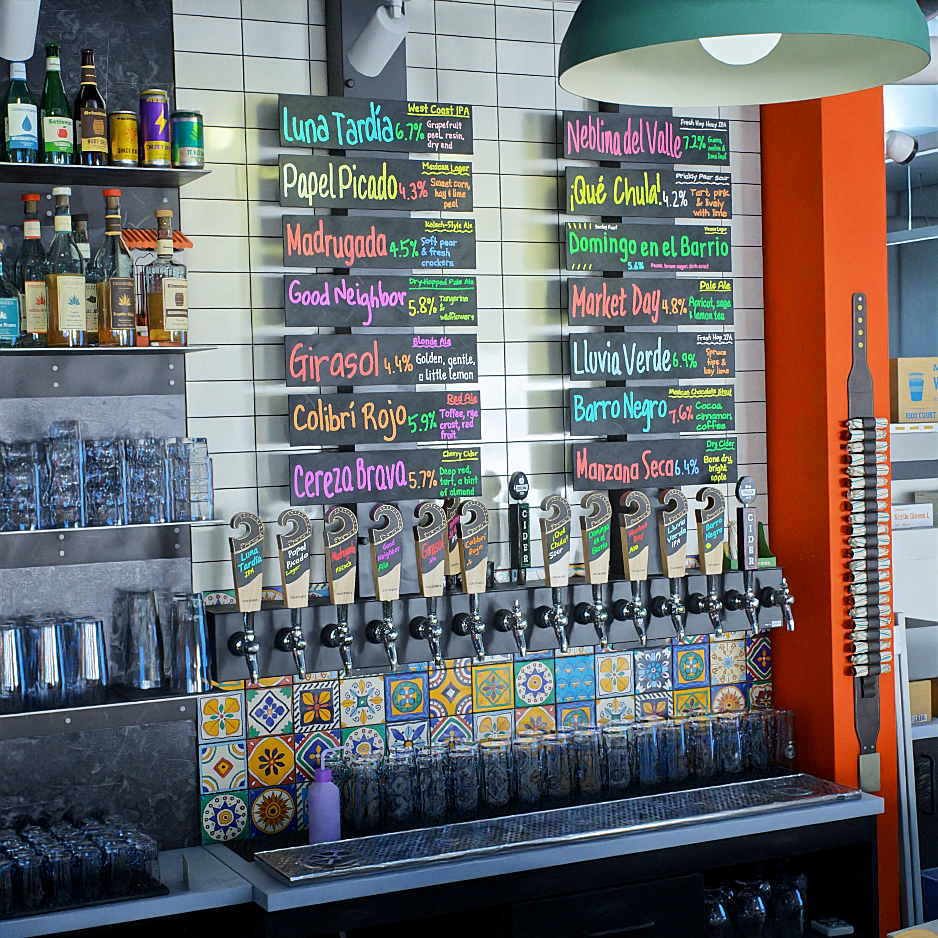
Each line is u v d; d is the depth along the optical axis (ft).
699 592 13.340
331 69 12.280
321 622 11.967
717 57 5.334
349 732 12.547
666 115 13.271
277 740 12.306
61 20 11.551
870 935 13.054
